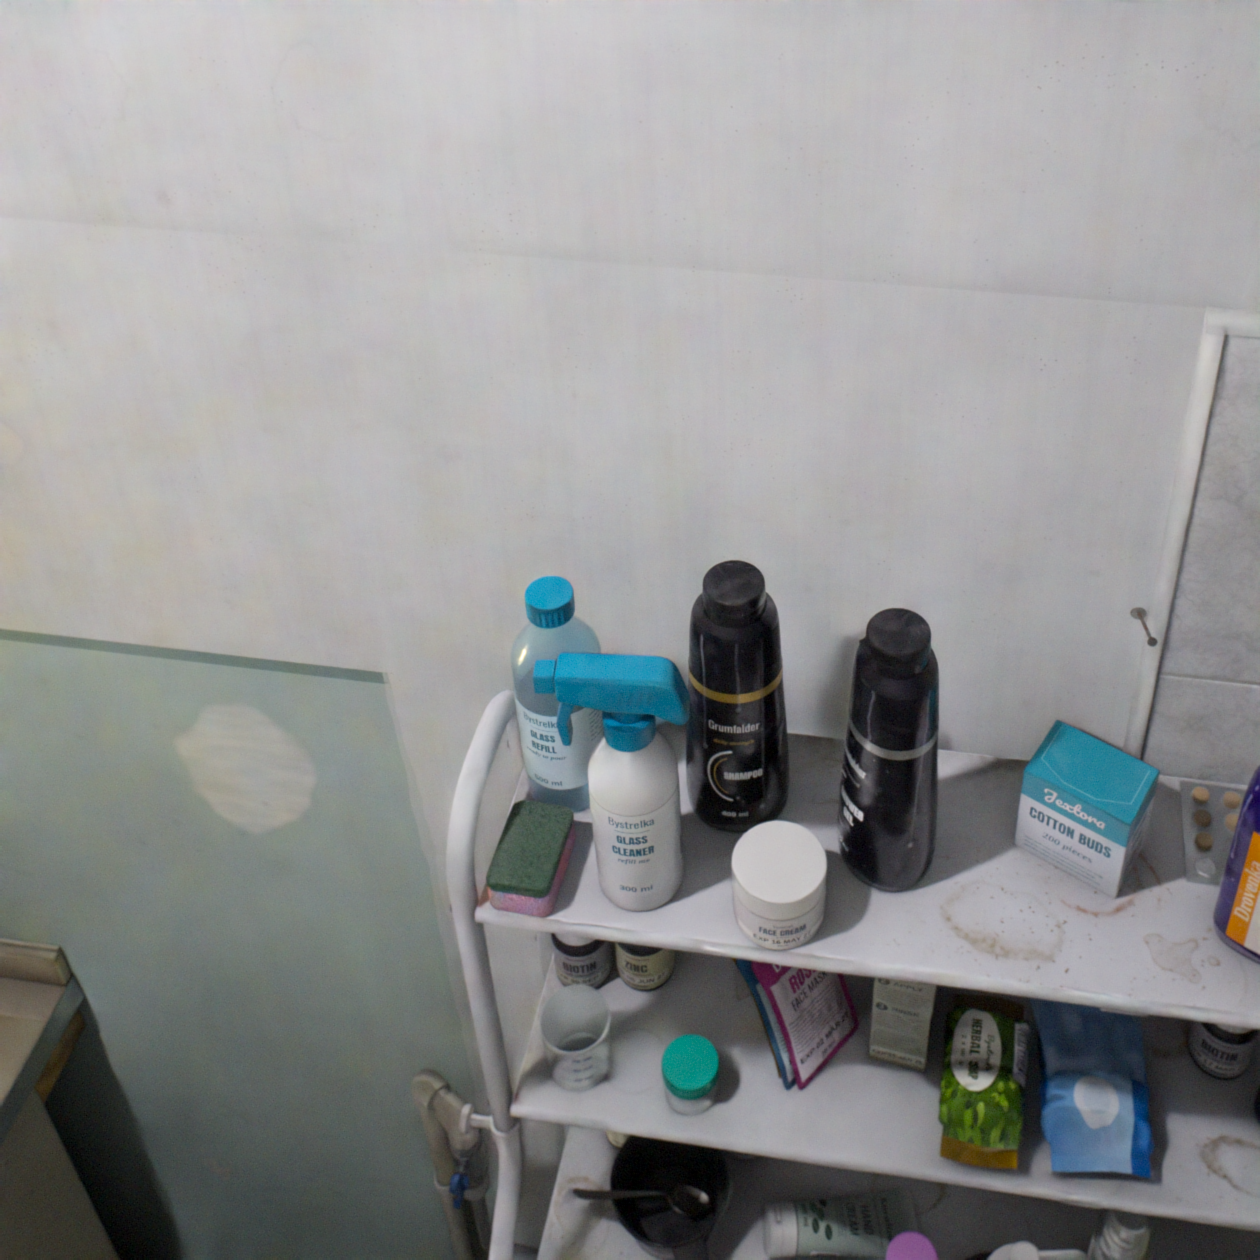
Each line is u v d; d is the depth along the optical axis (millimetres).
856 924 1013
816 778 1114
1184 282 902
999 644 1088
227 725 1278
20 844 1426
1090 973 982
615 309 978
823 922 1015
